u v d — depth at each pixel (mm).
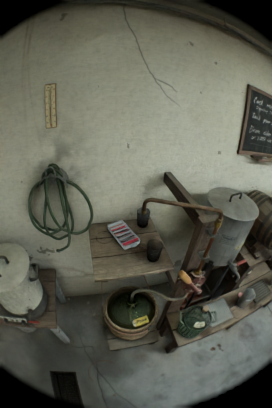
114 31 641
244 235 967
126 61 755
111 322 1103
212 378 936
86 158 997
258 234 1185
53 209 1114
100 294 1725
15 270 831
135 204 1238
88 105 846
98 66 742
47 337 1245
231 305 1215
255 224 1207
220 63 819
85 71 742
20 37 518
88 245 1339
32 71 662
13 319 877
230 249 1014
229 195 1059
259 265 1535
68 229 1079
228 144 1147
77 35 613
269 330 1217
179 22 644
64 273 1456
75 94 797
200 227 754
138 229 1209
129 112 915
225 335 1305
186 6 568
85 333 1353
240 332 1297
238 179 1341
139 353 1226
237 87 923
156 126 988
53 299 1133
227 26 657
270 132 1146
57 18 517
